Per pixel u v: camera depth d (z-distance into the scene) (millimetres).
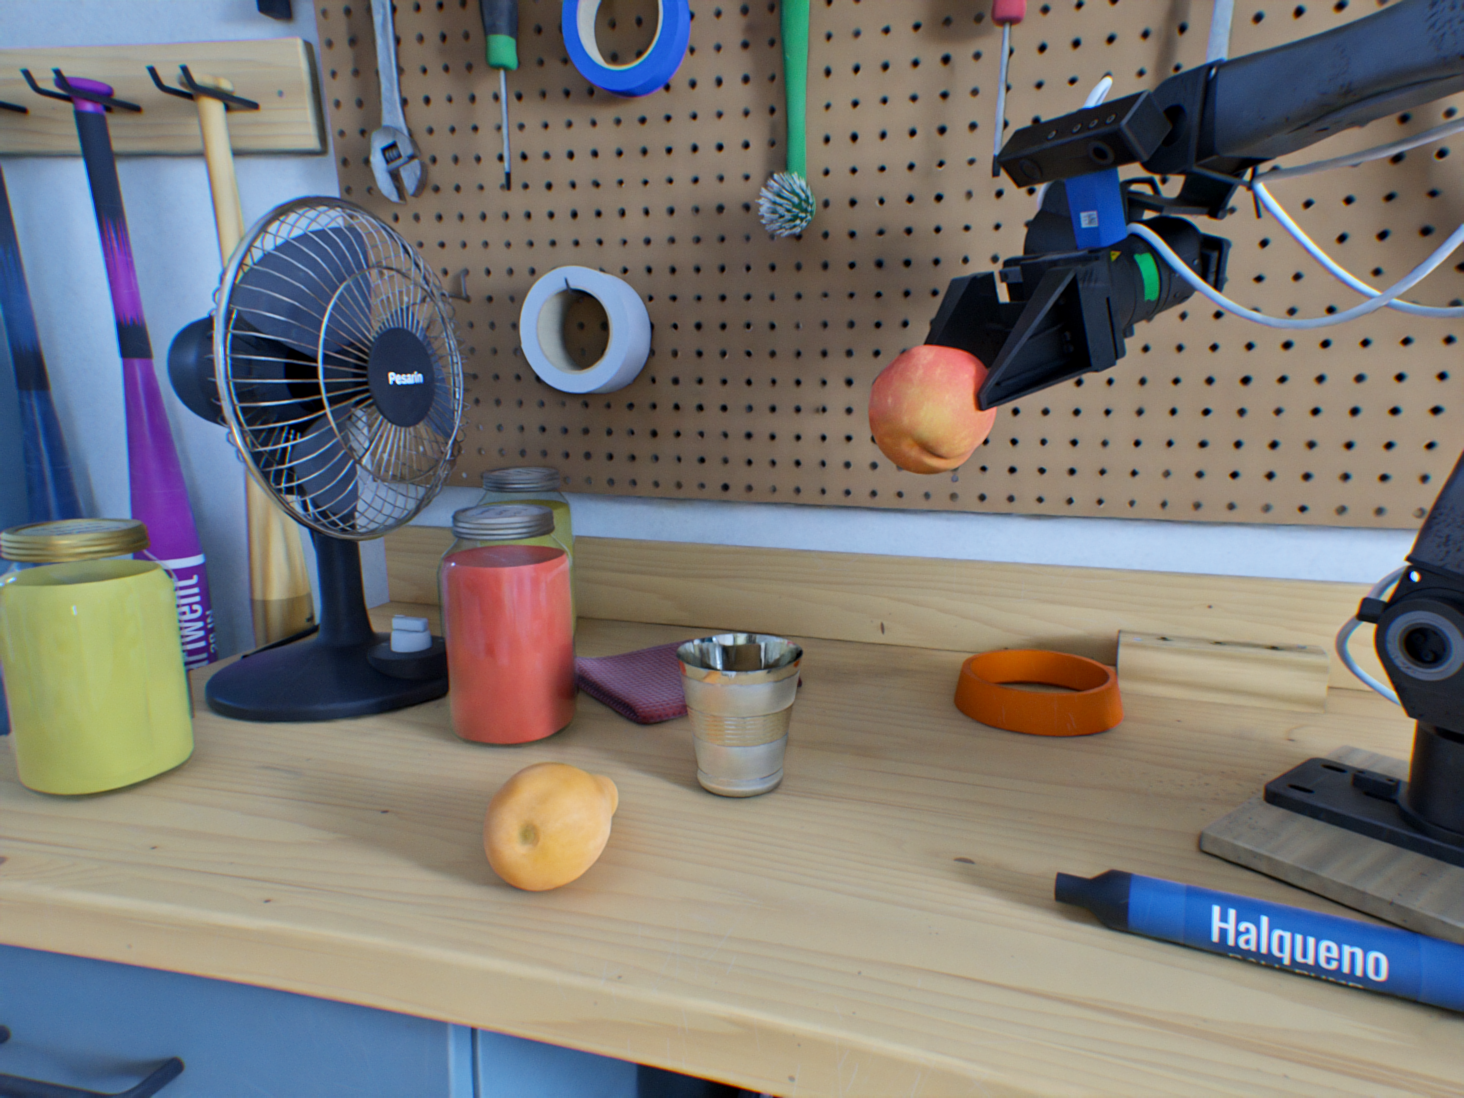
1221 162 691
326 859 613
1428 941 482
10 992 642
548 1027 505
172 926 570
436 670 878
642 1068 782
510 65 978
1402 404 835
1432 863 581
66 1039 636
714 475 1031
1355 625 622
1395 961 478
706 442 1026
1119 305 698
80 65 1167
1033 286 706
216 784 719
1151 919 517
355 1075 573
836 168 931
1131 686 880
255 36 1123
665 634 1059
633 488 1063
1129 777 715
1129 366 888
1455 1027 474
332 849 624
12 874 612
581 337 1046
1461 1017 481
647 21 959
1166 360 878
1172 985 493
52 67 1178
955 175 901
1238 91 642
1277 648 855
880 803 672
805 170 929
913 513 1004
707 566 1061
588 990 493
